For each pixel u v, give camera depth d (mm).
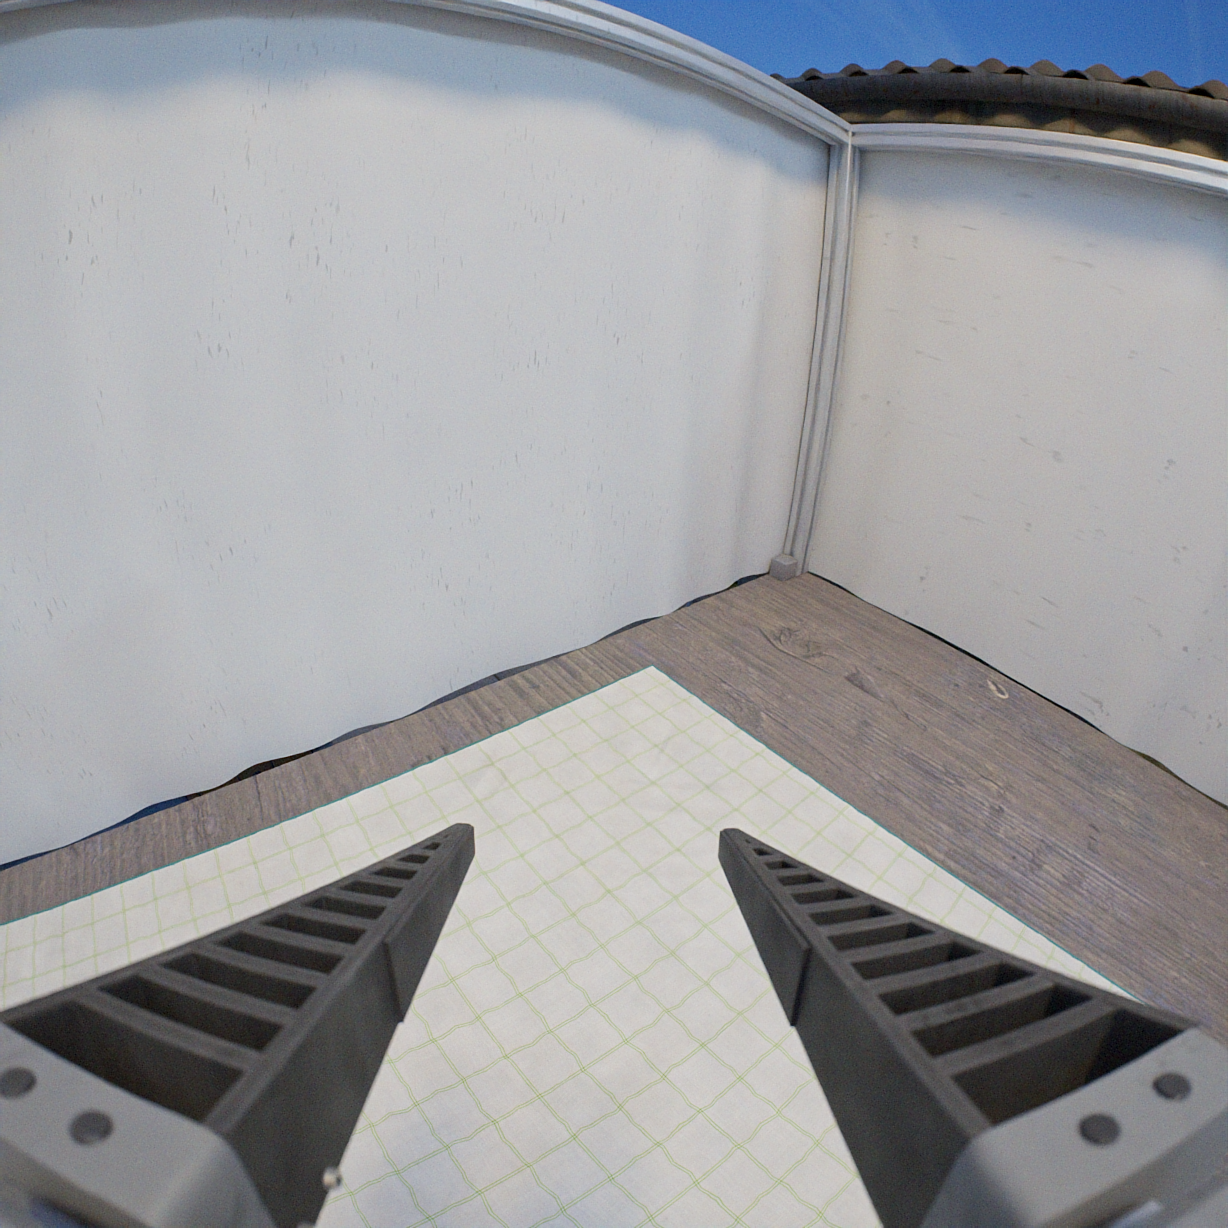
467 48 382
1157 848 508
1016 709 776
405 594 650
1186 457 525
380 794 594
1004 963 63
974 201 629
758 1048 376
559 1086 343
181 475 426
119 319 321
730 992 425
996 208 609
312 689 614
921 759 686
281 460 491
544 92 454
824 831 588
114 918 373
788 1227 238
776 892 104
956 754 692
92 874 406
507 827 577
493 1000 406
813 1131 306
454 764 648
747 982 433
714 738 716
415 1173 261
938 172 650
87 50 171
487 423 633
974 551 858
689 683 812
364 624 626
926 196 687
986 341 717
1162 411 532
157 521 425
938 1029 53
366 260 448
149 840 468
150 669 461
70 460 336
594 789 634
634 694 784
